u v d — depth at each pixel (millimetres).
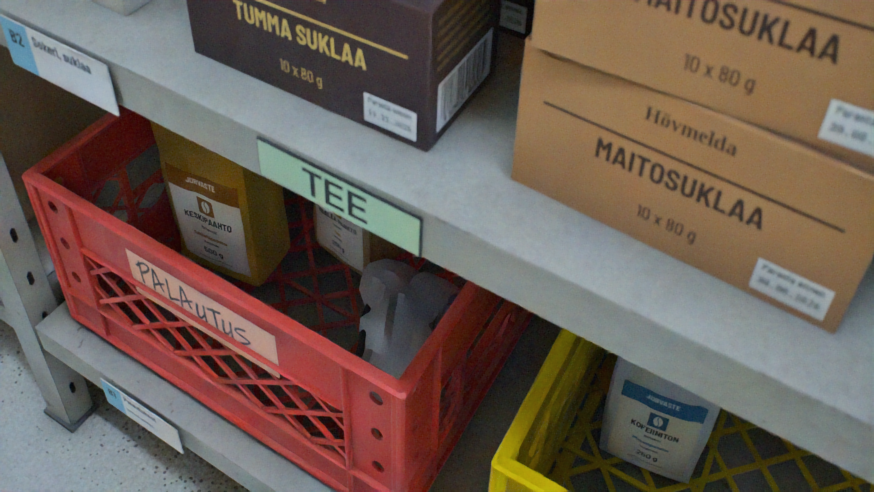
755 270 368
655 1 330
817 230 341
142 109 499
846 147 322
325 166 433
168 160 774
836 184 327
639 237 398
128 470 875
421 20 395
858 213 327
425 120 428
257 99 468
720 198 361
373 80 432
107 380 775
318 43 439
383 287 752
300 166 440
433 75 415
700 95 342
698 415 638
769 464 715
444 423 686
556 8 355
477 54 459
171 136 752
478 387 740
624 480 702
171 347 728
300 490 697
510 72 497
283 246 852
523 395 773
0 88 821
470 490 703
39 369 861
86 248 712
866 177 318
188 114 475
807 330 364
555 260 389
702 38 328
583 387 761
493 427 747
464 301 617
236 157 472
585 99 375
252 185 759
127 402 763
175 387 764
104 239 683
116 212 923
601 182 394
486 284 413
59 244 740
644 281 381
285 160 445
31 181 693
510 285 403
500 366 775
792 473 726
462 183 424
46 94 874
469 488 704
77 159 738
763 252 362
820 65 310
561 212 412
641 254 393
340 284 861
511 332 783
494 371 770
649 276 384
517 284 400
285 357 622
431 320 736
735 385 359
